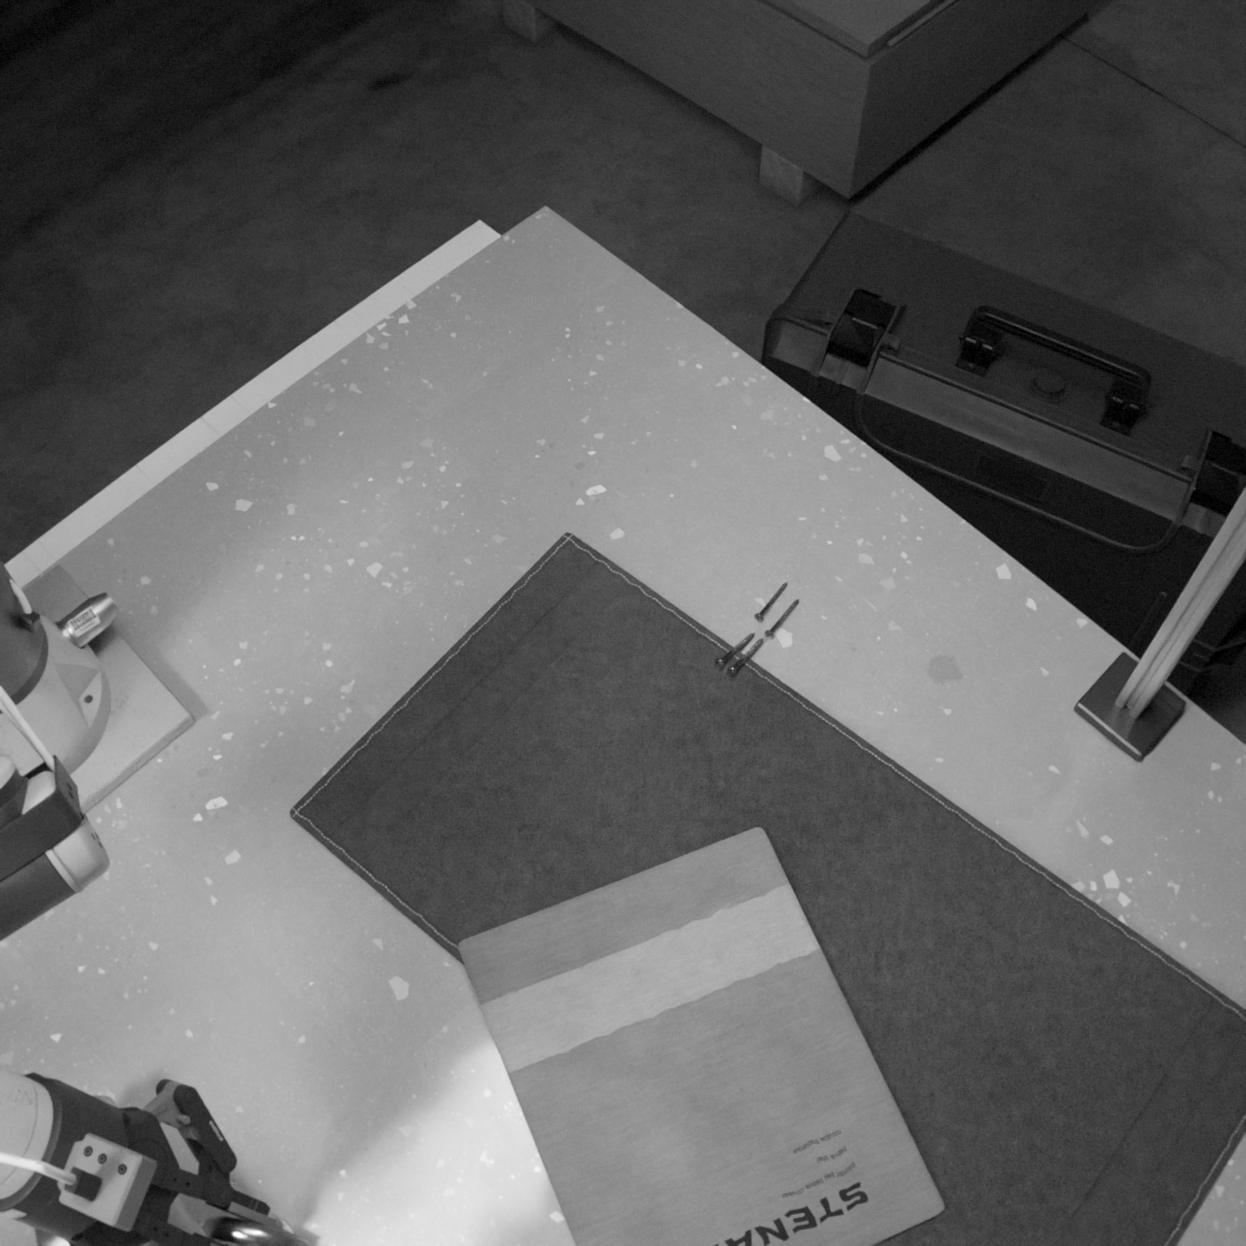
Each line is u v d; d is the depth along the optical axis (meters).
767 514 1.125
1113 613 1.768
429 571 1.099
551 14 2.589
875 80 2.165
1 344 2.330
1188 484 1.587
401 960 0.953
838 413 1.714
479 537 1.114
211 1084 0.910
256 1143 0.892
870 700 1.049
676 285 2.385
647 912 0.963
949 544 1.113
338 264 2.408
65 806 0.707
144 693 1.033
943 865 0.983
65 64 2.683
